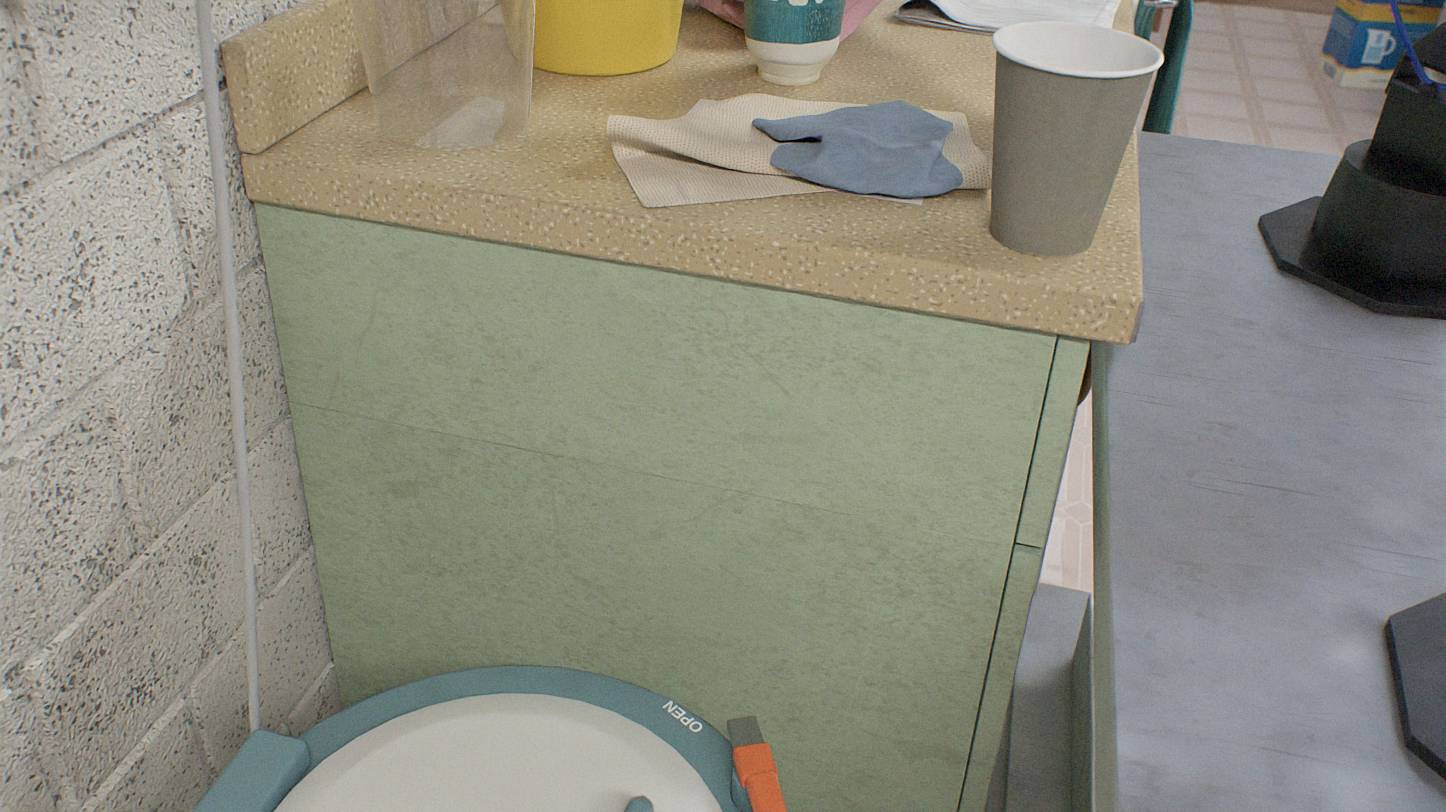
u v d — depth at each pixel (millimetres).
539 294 768
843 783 917
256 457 851
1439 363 889
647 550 852
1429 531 723
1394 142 993
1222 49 4077
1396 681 614
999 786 1306
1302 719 594
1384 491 754
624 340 768
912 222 722
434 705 746
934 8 1090
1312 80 3840
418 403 840
